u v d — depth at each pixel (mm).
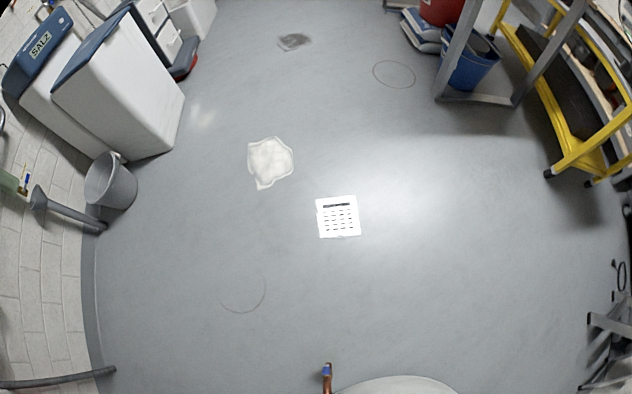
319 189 860
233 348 727
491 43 751
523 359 631
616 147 667
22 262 367
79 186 753
